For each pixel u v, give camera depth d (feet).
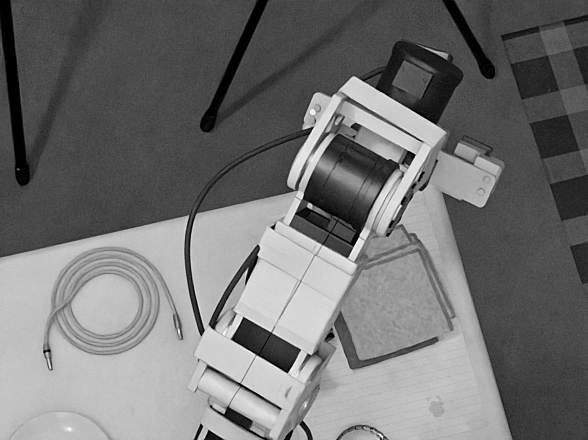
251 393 3.893
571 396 7.538
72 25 8.117
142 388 5.058
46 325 5.095
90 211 7.806
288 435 4.319
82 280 5.154
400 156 3.889
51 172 7.868
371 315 5.087
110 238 5.216
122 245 5.206
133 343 5.091
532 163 7.904
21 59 8.056
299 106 7.989
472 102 8.003
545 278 7.718
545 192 7.857
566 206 7.829
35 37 8.095
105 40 8.093
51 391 5.053
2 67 8.042
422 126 3.752
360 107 3.813
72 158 7.892
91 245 5.205
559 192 7.850
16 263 5.184
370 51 8.086
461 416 5.038
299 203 3.773
